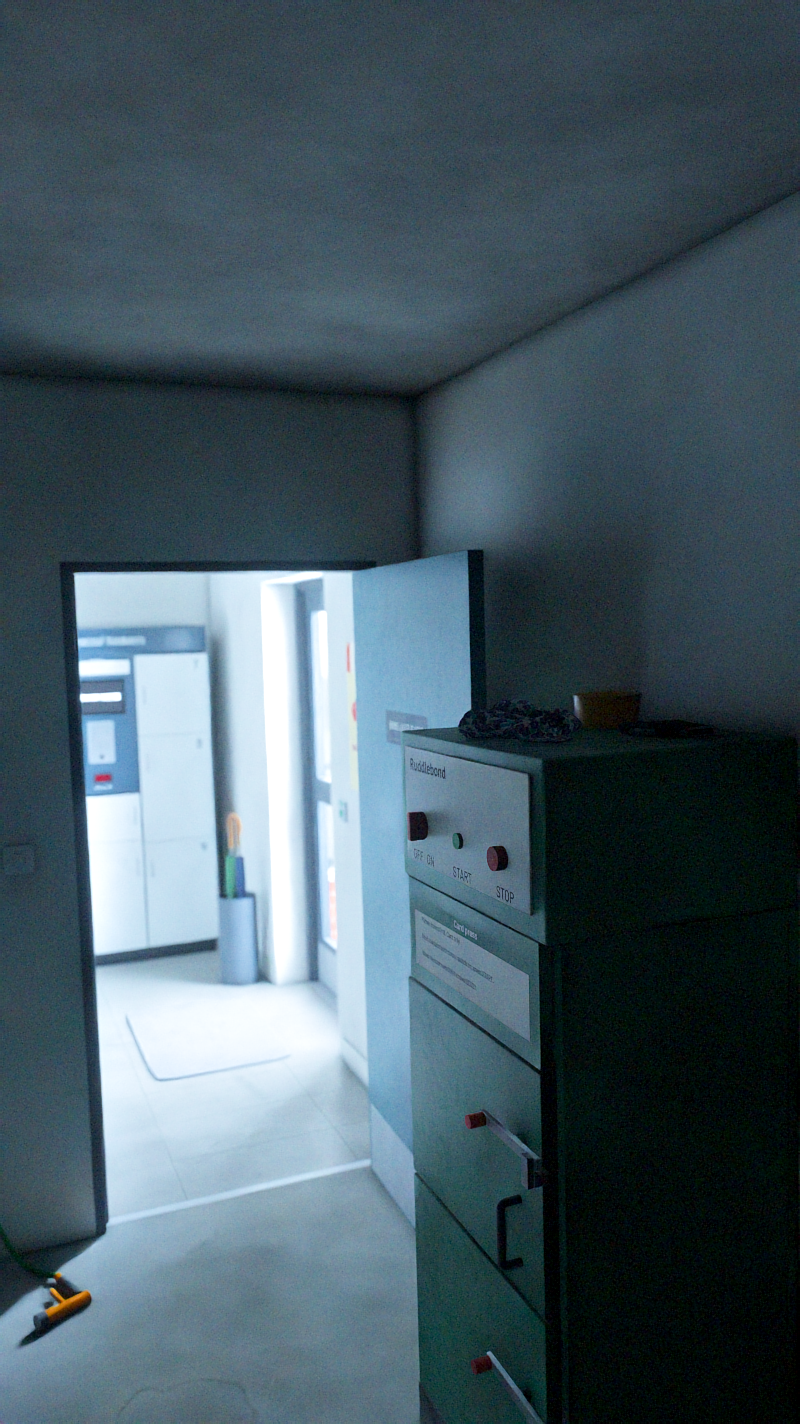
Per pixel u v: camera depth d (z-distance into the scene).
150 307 2.450
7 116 1.540
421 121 1.592
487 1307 2.080
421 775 2.216
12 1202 3.177
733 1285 1.986
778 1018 1.987
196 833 6.071
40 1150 3.198
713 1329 1.975
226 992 5.475
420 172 1.769
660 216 1.991
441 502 3.350
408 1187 3.266
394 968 3.280
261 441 3.317
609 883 1.824
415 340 2.796
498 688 3.065
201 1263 3.117
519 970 1.874
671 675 2.313
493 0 1.290
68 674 3.141
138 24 1.318
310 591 5.345
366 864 3.485
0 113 1.530
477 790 1.975
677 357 2.232
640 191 1.873
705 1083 1.931
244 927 5.548
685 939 1.893
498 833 1.906
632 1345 1.906
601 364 2.492
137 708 5.911
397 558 3.515
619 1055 1.855
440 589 2.771
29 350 2.783
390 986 3.325
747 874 1.937
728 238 2.068
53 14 1.292
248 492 3.311
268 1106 4.140
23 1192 3.187
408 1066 3.209
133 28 1.327
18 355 2.829
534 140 1.665
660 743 1.930
